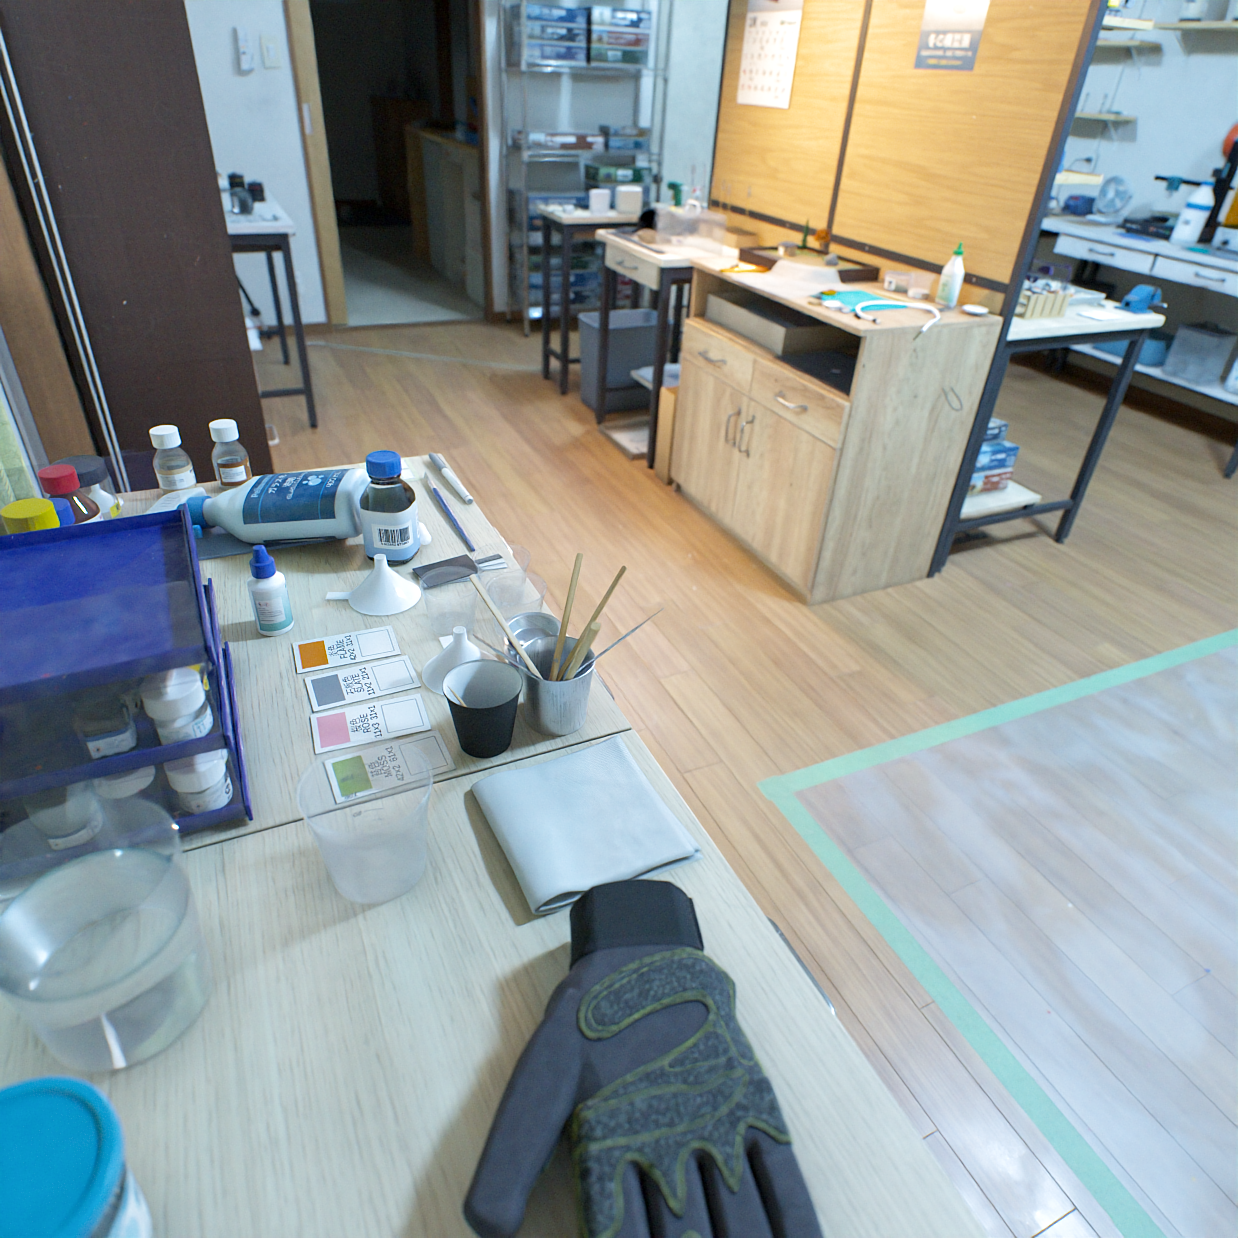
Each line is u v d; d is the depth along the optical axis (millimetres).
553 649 652
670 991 419
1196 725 1930
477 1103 409
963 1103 1182
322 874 518
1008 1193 1087
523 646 633
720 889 524
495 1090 415
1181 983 1361
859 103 2310
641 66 3938
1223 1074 1235
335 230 4103
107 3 1391
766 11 2573
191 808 538
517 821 542
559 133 3935
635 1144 365
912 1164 396
